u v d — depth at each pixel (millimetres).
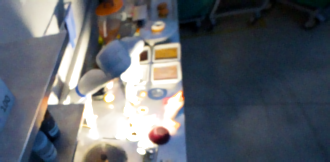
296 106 1599
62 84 1060
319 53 1750
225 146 1636
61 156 577
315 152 1405
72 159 561
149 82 1196
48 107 707
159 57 1243
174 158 914
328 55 1713
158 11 1517
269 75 1809
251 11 2267
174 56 1203
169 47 1257
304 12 2014
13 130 316
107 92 1278
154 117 1061
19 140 299
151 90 1118
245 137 1617
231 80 1918
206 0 2076
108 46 502
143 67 1248
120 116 1144
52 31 867
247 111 1716
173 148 939
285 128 1547
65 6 990
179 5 2180
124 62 509
